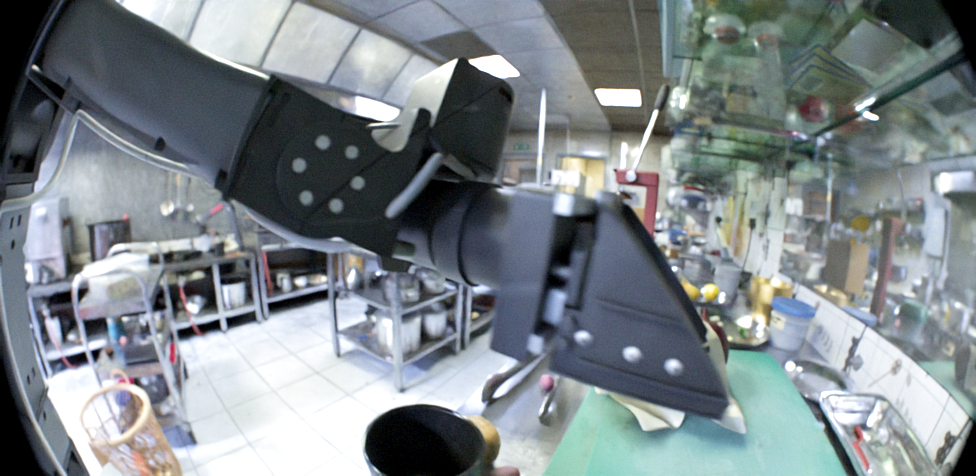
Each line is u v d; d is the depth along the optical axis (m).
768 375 0.336
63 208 0.570
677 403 0.105
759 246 1.017
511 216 0.122
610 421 0.288
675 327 0.104
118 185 1.210
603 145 5.916
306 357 1.836
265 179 0.111
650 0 1.585
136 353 0.648
